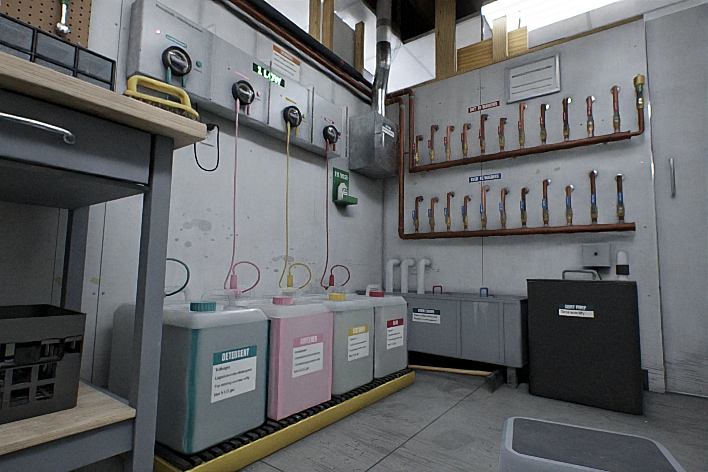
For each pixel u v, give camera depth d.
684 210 1.814
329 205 2.295
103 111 0.748
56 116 0.710
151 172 0.861
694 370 1.745
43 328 0.769
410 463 1.082
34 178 0.746
